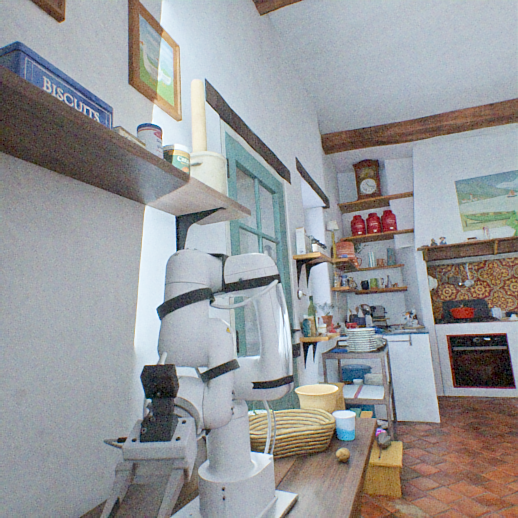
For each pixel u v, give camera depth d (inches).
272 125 97.05
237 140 73.48
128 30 44.49
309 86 143.49
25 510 26.44
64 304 31.66
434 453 106.27
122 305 38.15
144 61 46.10
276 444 34.94
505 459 99.30
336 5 103.48
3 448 25.59
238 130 73.69
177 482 15.57
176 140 51.91
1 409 25.79
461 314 177.99
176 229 48.96
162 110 49.51
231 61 75.29
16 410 26.74
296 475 31.48
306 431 35.51
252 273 24.87
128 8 44.97
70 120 24.24
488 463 97.67
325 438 36.47
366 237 211.78
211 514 24.21
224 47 72.69
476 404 152.10
